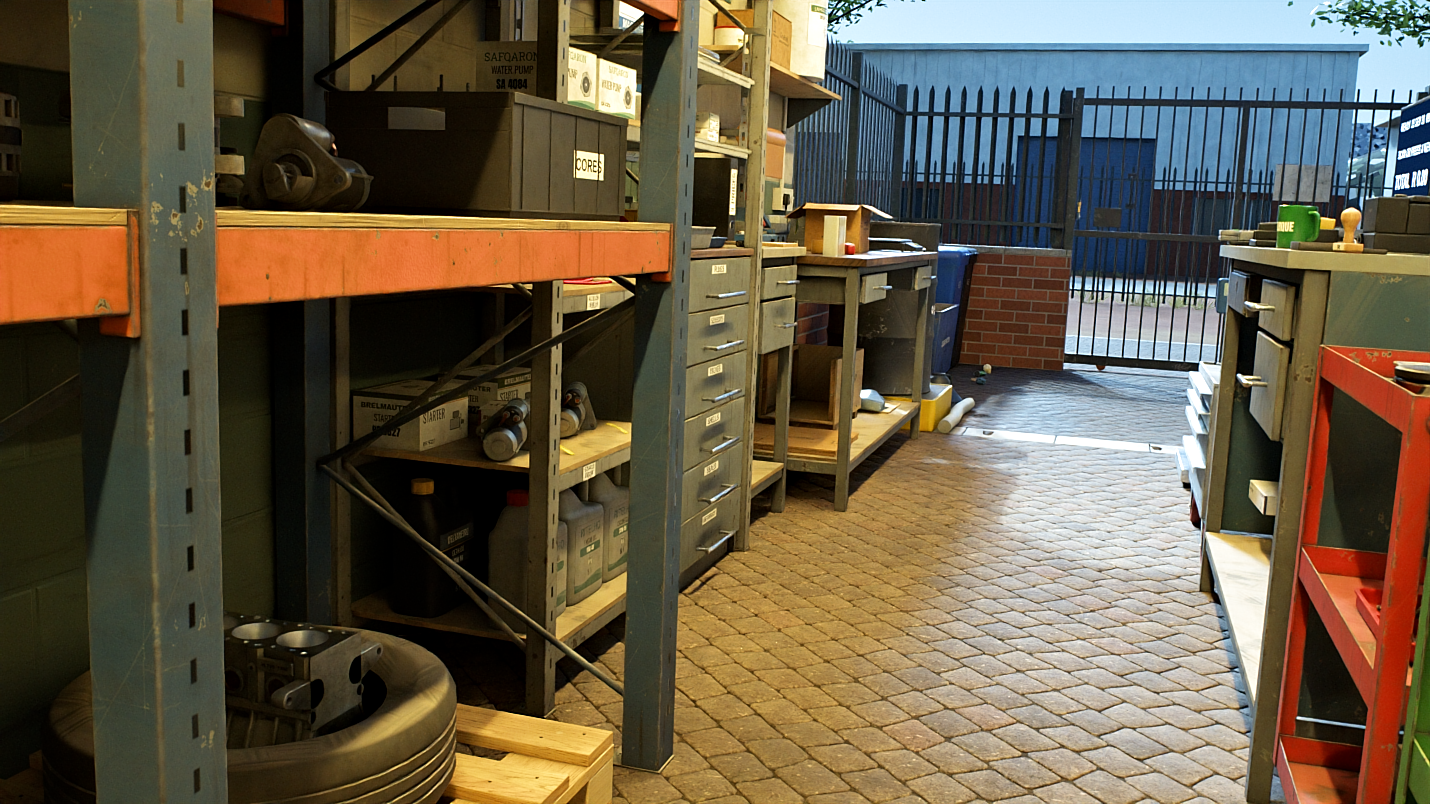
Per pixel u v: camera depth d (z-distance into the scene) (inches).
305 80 89.26
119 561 38.90
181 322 38.74
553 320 91.56
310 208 56.88
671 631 87.32
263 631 70.43
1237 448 136.10
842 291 167.51
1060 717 100.66
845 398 167.17
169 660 39.42
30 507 73.22
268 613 95.70
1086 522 169.00
